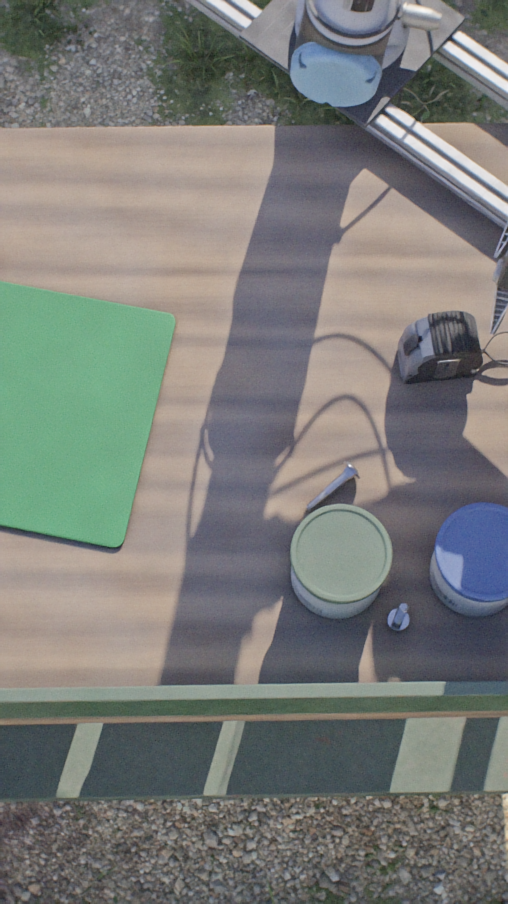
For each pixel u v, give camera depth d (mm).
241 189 1812
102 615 1646
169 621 1644
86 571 1661
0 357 1736
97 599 1651
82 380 1728
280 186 1814
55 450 1701
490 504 1603
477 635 1642
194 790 2258
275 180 1816
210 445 1709
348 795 2273
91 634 1639
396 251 1788
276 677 1626
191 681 1624
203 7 1879
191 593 1654
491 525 1597
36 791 2256
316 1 1584
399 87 1816
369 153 1829
